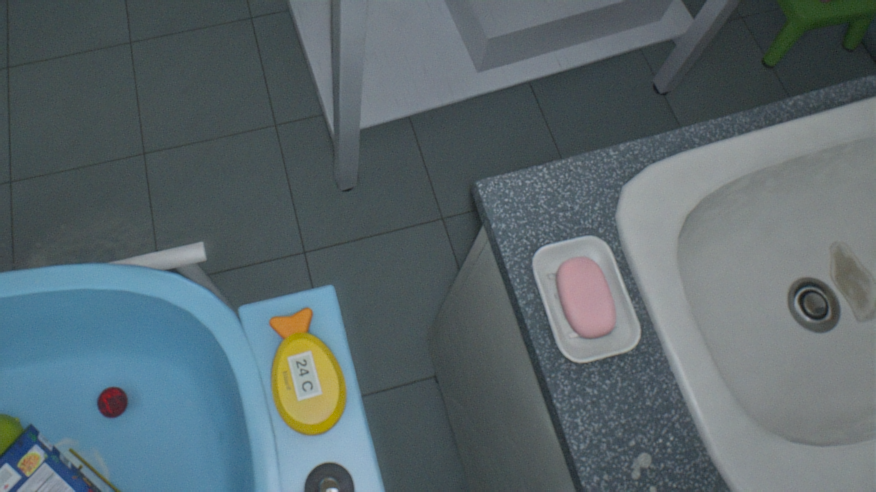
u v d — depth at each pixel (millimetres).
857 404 796
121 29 1935
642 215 796
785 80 1834
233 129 1780
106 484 860
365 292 1572
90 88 1842
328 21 1673
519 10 1519
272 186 1702
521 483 918
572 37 1596
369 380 1476
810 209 930
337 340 778
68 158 1741
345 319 1542
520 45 1551
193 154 1746
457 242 1628
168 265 852
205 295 803
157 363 932
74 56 1892
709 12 1543
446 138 1763
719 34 1910
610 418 698
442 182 1704
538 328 746
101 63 1880
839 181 927
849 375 822
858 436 706
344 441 725
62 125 1788
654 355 729
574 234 799
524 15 1512
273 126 1784
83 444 888
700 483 663
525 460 879
